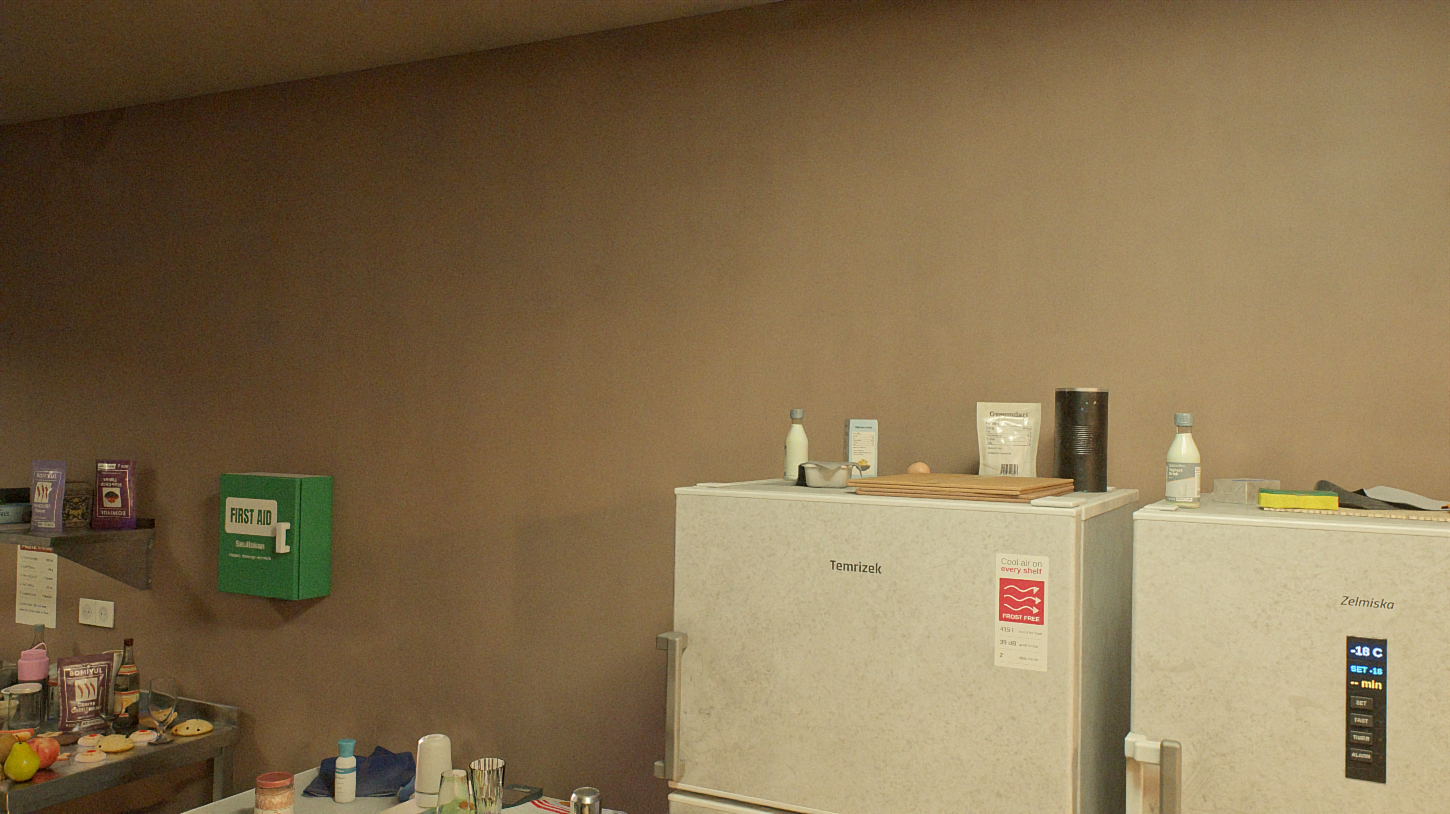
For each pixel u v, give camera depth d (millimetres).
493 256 3160
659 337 2910
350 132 3412
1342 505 1868
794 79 2746
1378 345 2181
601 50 3004
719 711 2030
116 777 3204
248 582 3388
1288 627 1626
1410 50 2165
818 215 2713
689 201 2875
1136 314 2380
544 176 3083
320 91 3471
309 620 3463
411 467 3286
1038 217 2475
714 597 2038
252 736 3567
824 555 1942
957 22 2564
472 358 3189
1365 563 1584
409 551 3285
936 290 2577
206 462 3682
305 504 3334
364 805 2906
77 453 3981
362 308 3382
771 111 2773
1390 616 1570
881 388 2634
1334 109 2221
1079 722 1813
